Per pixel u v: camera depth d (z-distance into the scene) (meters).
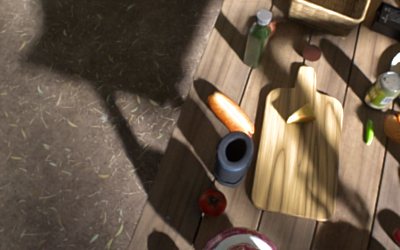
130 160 1.766
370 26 1.139
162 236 0.916
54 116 1.842
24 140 1.797
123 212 1.679
